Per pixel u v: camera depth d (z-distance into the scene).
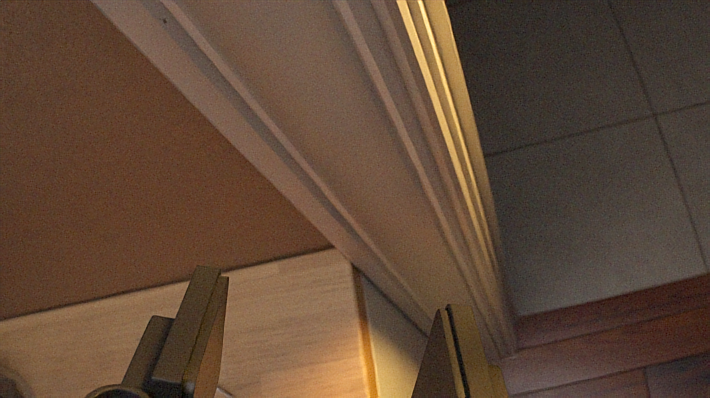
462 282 0.661
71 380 0.575
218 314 0.129
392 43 0.293
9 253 0.477
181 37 0.257
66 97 0.311
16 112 0.315
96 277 0.549
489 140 1.372
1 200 0.398
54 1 0.250
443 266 0.598
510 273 1.261
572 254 1.239
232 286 0.563
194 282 0.132
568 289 1.218
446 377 0.125
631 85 1.325
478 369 0.122
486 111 1.397
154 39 0.251
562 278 1.228
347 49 0.289
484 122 1.389
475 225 0.525
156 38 0.251
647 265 1.190
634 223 1.224
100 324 0.587
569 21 1.419
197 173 0.404
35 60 0.281
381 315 0.612
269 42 0.272
